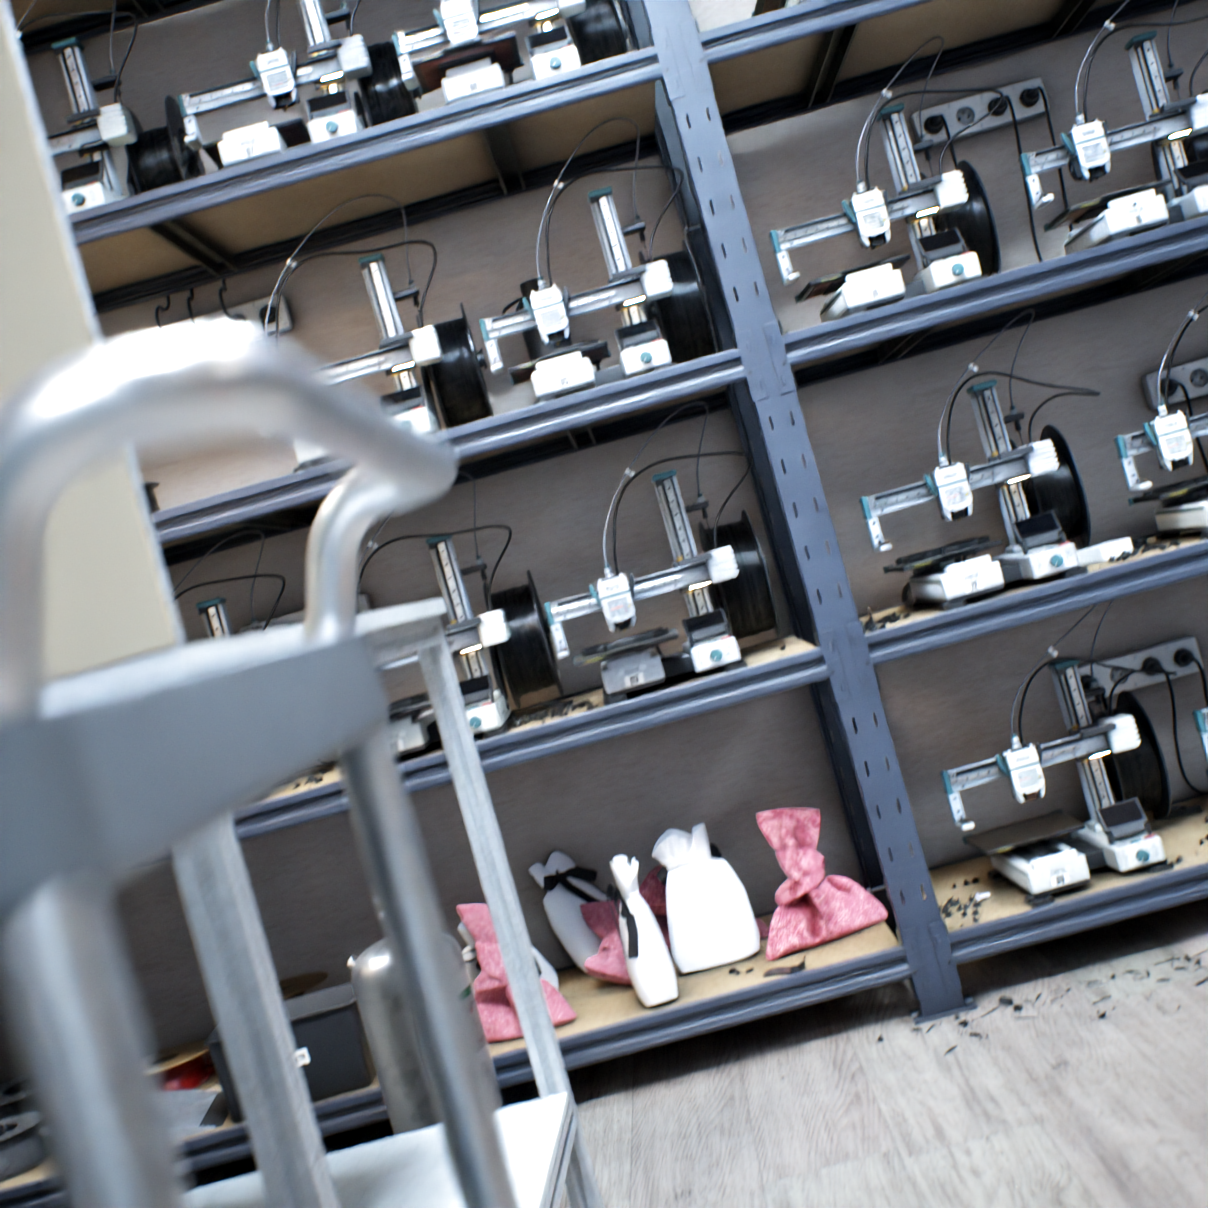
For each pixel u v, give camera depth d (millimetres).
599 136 3599
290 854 3835
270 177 3164
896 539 3792
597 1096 3249
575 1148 2447
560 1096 2431
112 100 3823
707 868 3396
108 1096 373
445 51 3156
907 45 3559
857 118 3783
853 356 3731
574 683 3814
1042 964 3299
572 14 3387
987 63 3774
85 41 3823
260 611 3829
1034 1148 2431
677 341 3464
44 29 3745
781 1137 2757
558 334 3318
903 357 3720
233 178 3170
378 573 3822
